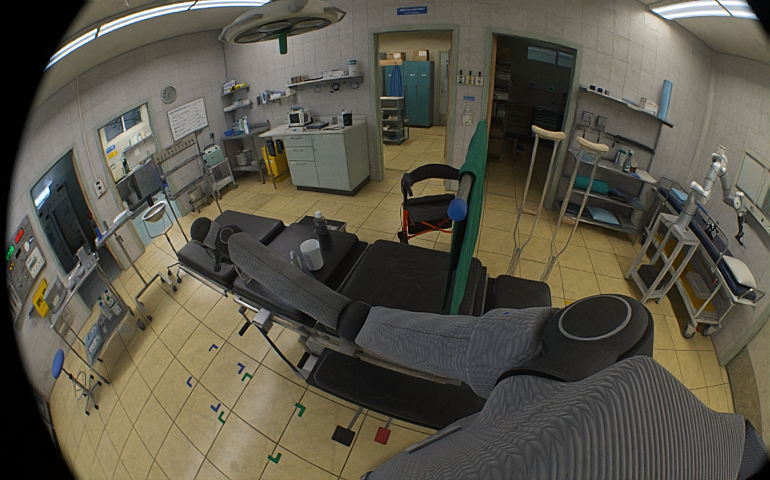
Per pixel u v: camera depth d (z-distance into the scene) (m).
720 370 0.945
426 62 5.079
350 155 2.912
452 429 0.233
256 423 1.107
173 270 2.081
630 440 0.058
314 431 1.139
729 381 0.794
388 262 1.015
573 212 2.650
